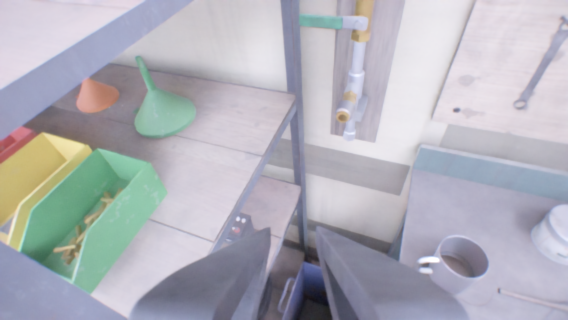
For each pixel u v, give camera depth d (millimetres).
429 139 738
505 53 529
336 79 569
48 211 487
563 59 503
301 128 822
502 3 480
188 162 628
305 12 626
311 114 822
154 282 462
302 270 1109
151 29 275
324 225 1227
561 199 670
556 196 669
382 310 66
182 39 801
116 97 801
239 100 759
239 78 825
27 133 621
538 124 596
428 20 552
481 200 692
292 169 1034
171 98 693
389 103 707
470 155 681
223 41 756
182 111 701
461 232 644
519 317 530
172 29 789
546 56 478
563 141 602
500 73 555
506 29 503
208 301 70
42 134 589
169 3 289
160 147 666
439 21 547
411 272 83
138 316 67
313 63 706
